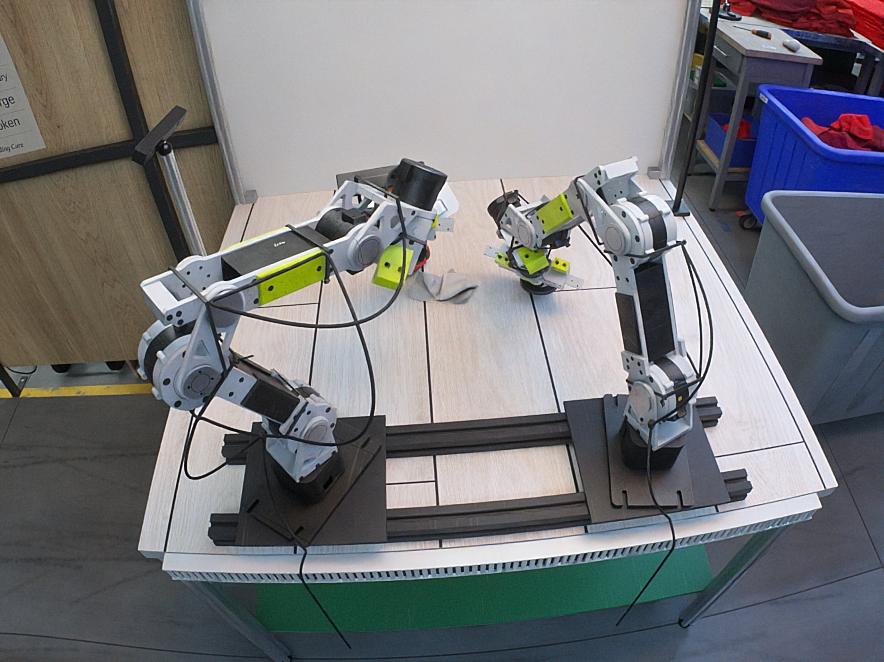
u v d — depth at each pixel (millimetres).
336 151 1467
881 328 1390
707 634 1445
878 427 1898
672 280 1260
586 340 1139
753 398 1021
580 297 1226
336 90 1349
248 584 1600
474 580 1392
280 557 838
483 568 846
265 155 1454
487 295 1237
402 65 1319
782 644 1388
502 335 1155
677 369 778
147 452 1931
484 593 1367
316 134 1428
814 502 859
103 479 1842
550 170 1555
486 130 1459
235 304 561
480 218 1434
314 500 834
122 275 1754
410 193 716
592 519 823
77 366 2228
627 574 1382
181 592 1566
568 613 1319
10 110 1294
